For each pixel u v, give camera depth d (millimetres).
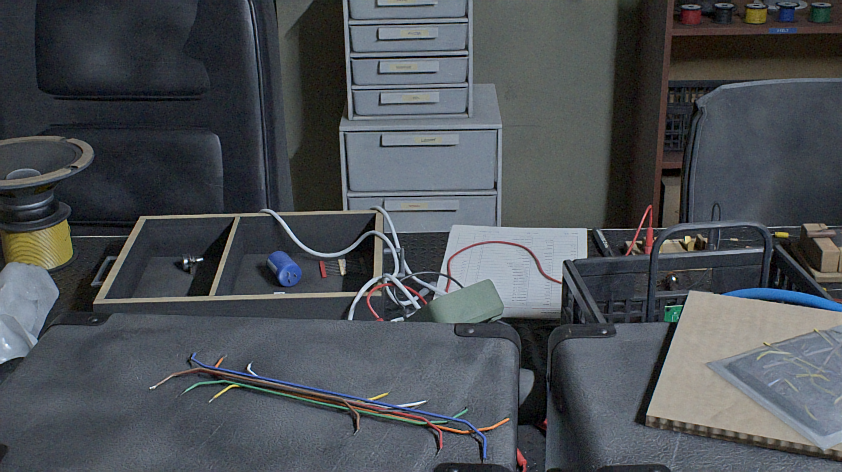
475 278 1548
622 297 1355
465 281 1539
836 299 1432
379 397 636
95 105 1966
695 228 1239
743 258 1353
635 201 3386
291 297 1353
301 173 3530
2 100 1950
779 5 2945
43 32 1919
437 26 2855
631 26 3327
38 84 1950
